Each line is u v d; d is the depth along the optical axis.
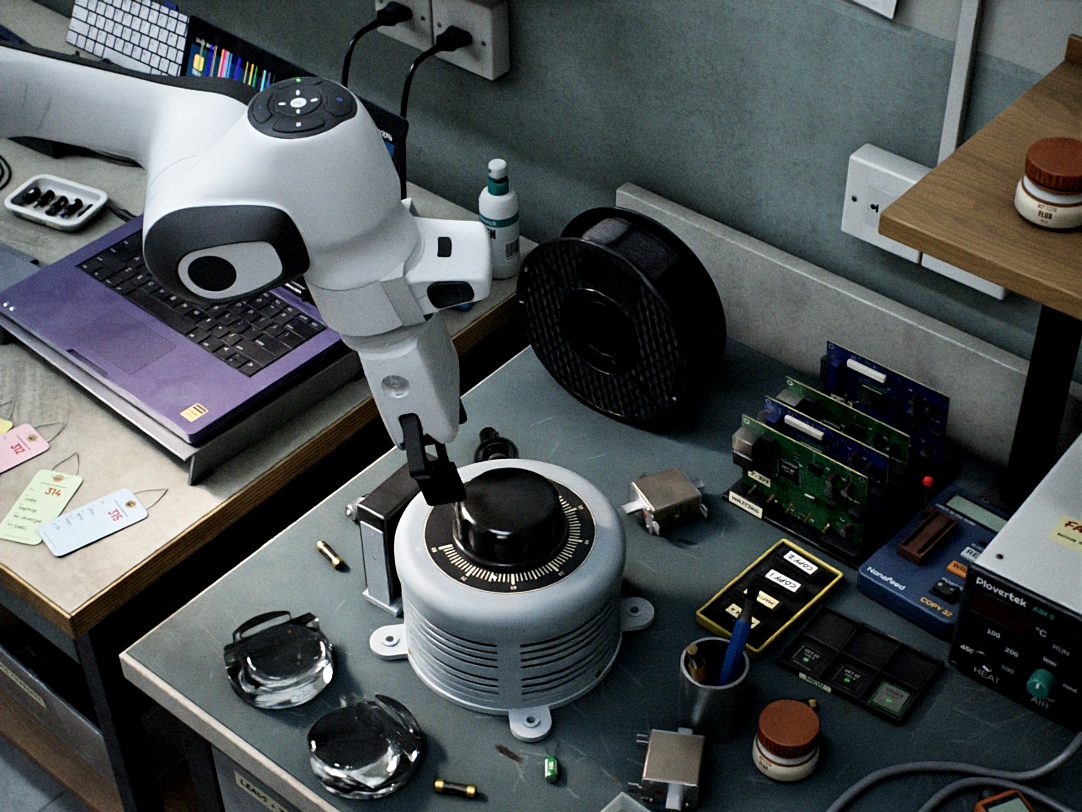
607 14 1.765
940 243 1.186
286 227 1.186
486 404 1.770
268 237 1.182
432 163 2.075
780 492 1.627
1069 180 1.161
